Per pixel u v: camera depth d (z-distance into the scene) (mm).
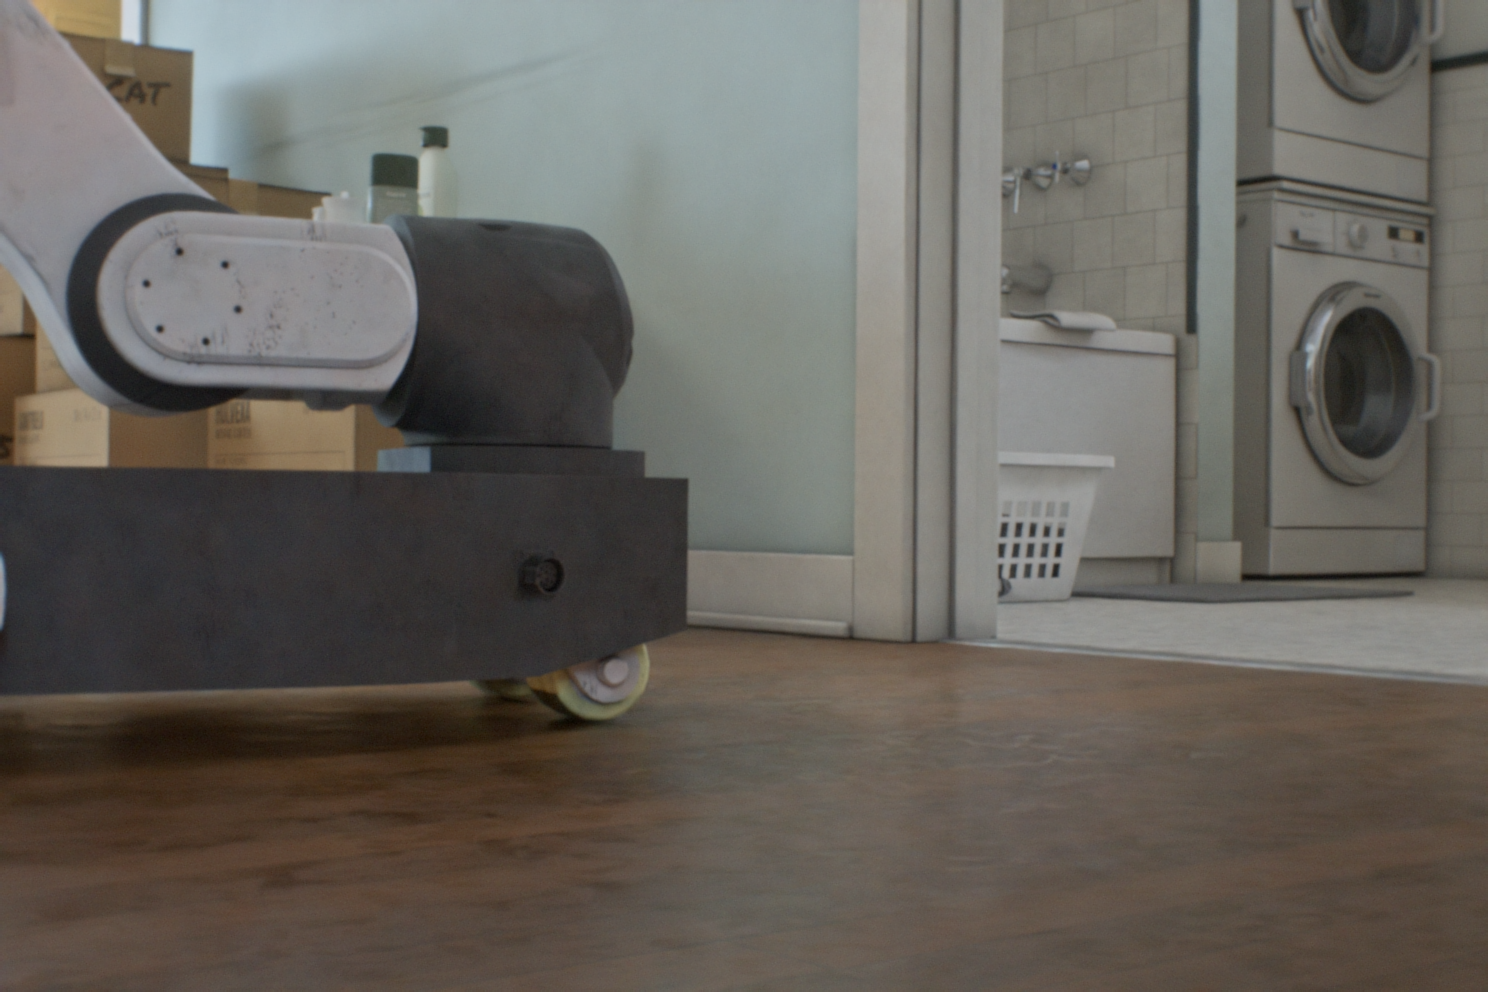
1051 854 896
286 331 1337
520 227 1476
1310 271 4531
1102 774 1169
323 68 3379
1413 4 4720
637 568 1376
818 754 1250
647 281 2693
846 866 860
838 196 2409
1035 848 911
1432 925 749
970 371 2340
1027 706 1569
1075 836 946
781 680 1783
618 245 2743
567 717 1454
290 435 2635
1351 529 4637
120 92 3386
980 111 2364
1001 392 3761
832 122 2419
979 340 2364
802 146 2459
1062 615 2932
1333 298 4534
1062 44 4333
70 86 1328
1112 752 1276
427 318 1403
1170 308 4105
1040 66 4380
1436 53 4848
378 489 1236
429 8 3124
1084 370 3907
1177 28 4100
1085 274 4276
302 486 1216
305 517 1217
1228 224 4117
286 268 1337
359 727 1375
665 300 2662
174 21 3826
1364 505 4664
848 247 2395
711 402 2587
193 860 859
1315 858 892
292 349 1339
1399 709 1575
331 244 1353
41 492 1154
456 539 1269
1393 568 4743
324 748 1256
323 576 1221
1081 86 4291
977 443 2362
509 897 785
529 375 1434
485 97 3000
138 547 1176
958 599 2328
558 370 1445
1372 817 1014
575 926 732
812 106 2446
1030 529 3436
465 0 3045
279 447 2658
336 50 3346
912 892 804
